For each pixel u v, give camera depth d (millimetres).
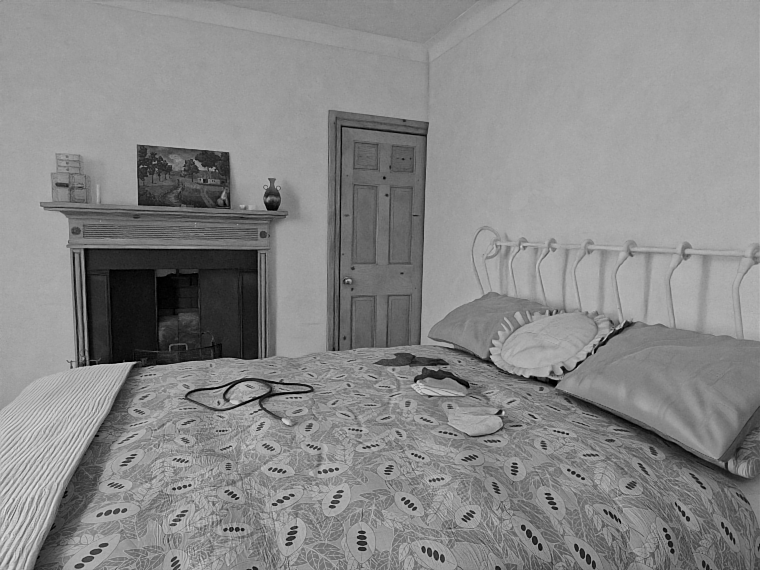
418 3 2748
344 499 942
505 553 858
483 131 2840
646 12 1832
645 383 1317
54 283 2707
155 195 2811
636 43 1874
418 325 3642
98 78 2682
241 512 905
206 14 2844
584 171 2130
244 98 2988
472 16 2856
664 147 1774
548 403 1480
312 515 906
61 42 2599
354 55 3226
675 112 1732
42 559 774
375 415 1339
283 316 3232
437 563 818
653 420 1267
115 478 998
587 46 2100
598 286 2071
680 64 1711
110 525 833
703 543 1017
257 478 1019
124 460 1063
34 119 2590
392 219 3472
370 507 923
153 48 2769
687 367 1296
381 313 3512
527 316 2062
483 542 865
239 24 2926
